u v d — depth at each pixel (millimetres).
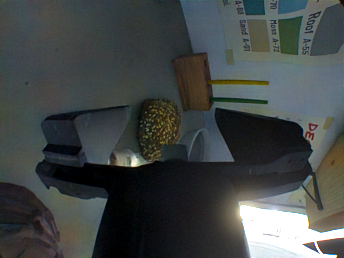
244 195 66
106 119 103
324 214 254
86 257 151
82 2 115
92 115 86
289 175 69
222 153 539
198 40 340
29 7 82
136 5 184
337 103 226
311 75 232
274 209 548
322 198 271
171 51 278
